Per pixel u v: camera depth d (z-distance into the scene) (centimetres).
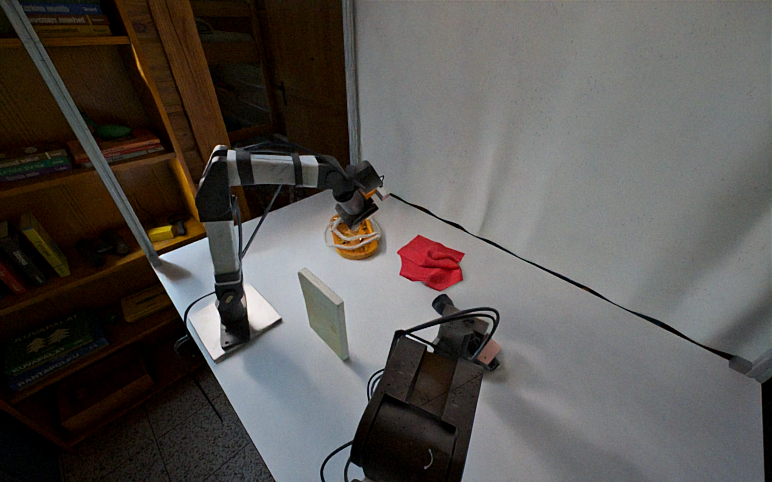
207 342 78.0
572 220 92.5
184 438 135.0
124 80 110.9
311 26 196.6
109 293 136.9
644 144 73.7
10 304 96.0
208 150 140.3
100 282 132.6
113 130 102.8
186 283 96.6
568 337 82.7
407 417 26.3
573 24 74.1
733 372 75.2
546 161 90.8
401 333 34.8
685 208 72.4
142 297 138.9
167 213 139.9
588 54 73.9
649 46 66.0
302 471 57.5
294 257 107.8
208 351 75.9
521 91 88.0
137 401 139.8
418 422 26.0
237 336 78.4
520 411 66.9
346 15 116.2
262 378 72.0
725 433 64.0
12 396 107.0
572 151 84.5
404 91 117.6
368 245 110.1
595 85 75.1
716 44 60.0
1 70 91.0
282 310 88.5
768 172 61.5
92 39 83.9
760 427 65.1
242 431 137.7
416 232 121.5
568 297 94.5
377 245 112.2
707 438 63.2
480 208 113.5
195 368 154.7
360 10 115.7
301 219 127.7
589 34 72.5
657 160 73.4
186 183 117.8
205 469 126.0
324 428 63.5
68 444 125.6
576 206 90.0
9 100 94.4
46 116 101.2
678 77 65.2
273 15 220.8
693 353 79.3
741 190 64.9
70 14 82.8
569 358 77.6
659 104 69.0
